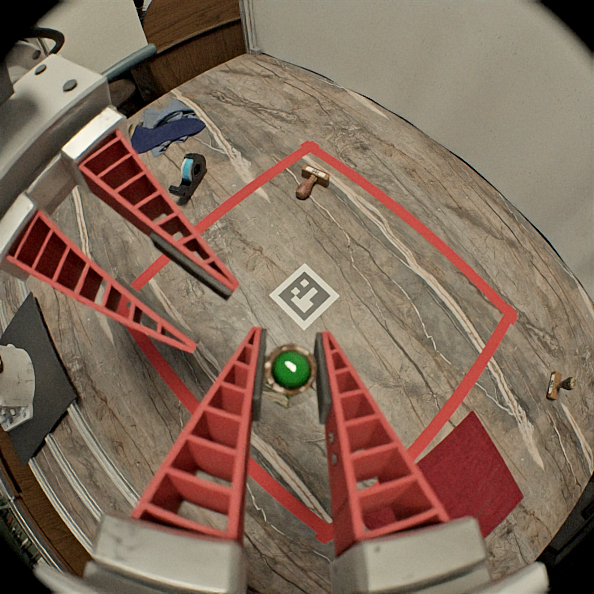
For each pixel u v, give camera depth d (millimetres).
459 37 332
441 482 385
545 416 407
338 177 559
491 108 419
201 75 708
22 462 345
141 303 75
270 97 650
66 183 86
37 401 393
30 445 362
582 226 409
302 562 347
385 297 483
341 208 536
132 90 1155
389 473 60
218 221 529
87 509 355
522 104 352
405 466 54
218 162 576
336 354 91
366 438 71
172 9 666
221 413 63
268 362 85
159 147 599
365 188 551
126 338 462
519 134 410
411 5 332
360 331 466
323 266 500
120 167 78
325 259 504
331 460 66
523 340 456
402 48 449
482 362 446
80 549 522
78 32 410
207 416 65
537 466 376
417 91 528
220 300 483
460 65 388
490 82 369
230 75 698
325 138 595
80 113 66
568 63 194
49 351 425
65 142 69
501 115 413
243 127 611
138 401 430
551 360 441
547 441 390
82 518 345
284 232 520
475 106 444
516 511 349
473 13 260
